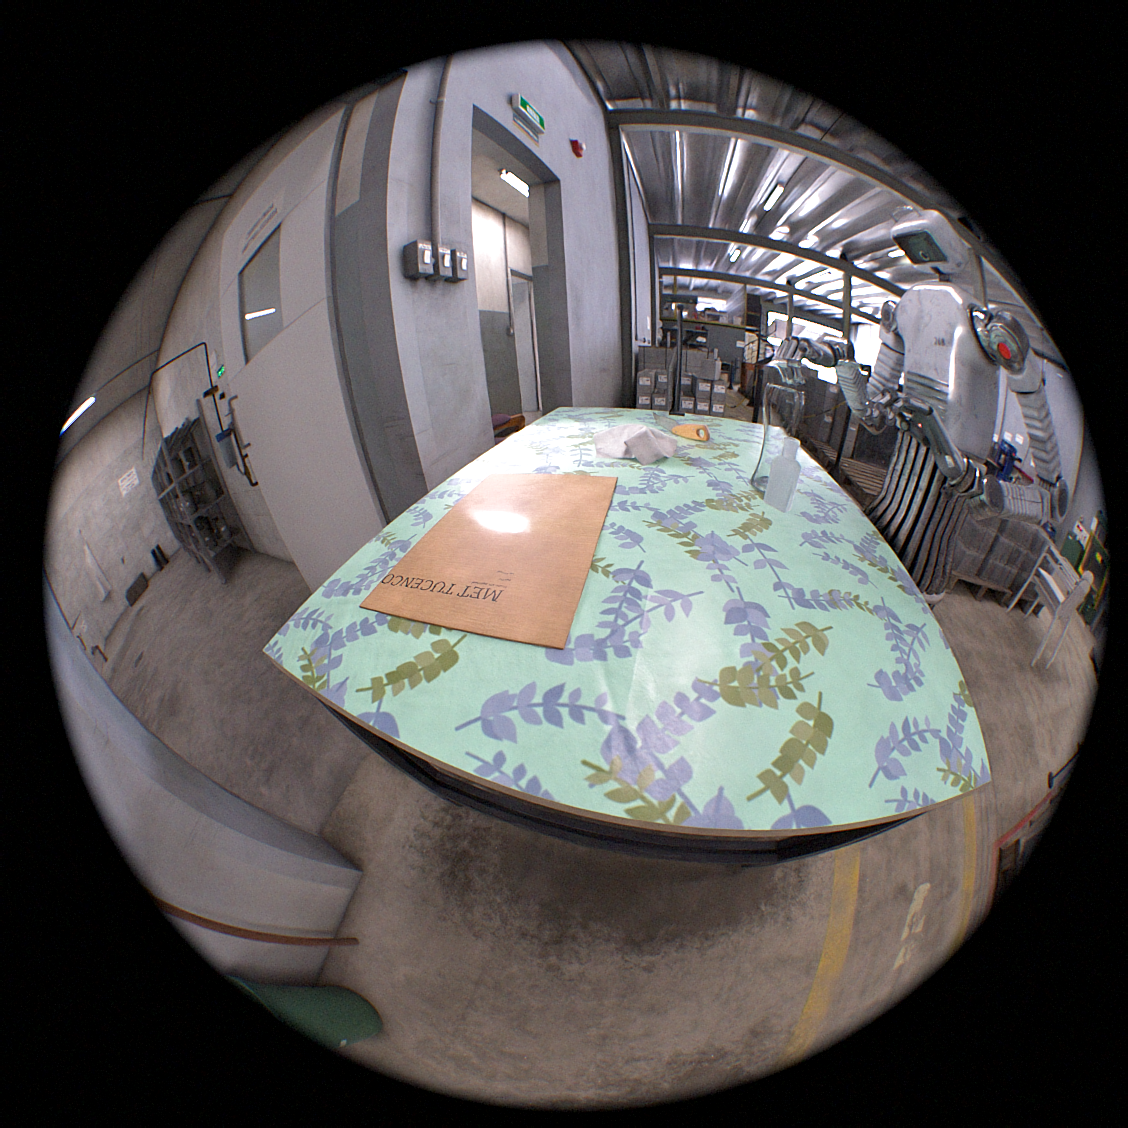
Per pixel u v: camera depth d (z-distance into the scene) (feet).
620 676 0.881
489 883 1.843
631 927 1.511
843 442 7.022
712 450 2.423
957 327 0.487
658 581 1.187
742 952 1.112
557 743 0.734
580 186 3.560
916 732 0.551
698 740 0.710
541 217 3.465
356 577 1.297
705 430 2.510
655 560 1.287
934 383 0.929
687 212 12.616
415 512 1.761
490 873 1.916
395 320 1.661
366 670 0.901
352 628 1.048
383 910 1.444
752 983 0.799
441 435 2.569
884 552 1.272
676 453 2.337
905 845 1.257
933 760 0.454
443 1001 0.784
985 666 2.355
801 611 1.014
